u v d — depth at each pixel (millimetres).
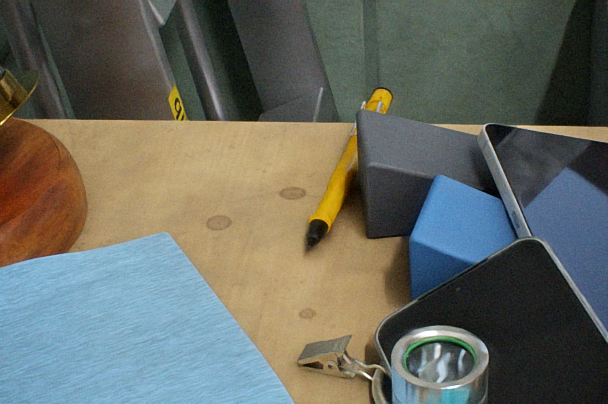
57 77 1325
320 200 629
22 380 534
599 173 590
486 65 1336
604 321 501
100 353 546
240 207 629
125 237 614
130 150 677
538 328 487
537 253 512
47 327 561
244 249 601
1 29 1165
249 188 642
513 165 575
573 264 526
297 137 677
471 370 345
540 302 495
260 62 1270
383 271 582
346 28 1334
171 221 623
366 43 1342
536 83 1341
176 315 563
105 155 674
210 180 649
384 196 588
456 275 525
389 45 1338
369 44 1342
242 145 674
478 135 628
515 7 1297
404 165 585
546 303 493
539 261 509
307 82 1277
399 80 1359
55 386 530
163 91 842
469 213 553
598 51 1206
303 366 530
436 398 340
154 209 632
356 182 640
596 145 610
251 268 589
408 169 583
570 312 484
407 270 581
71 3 816
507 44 1320
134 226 621
